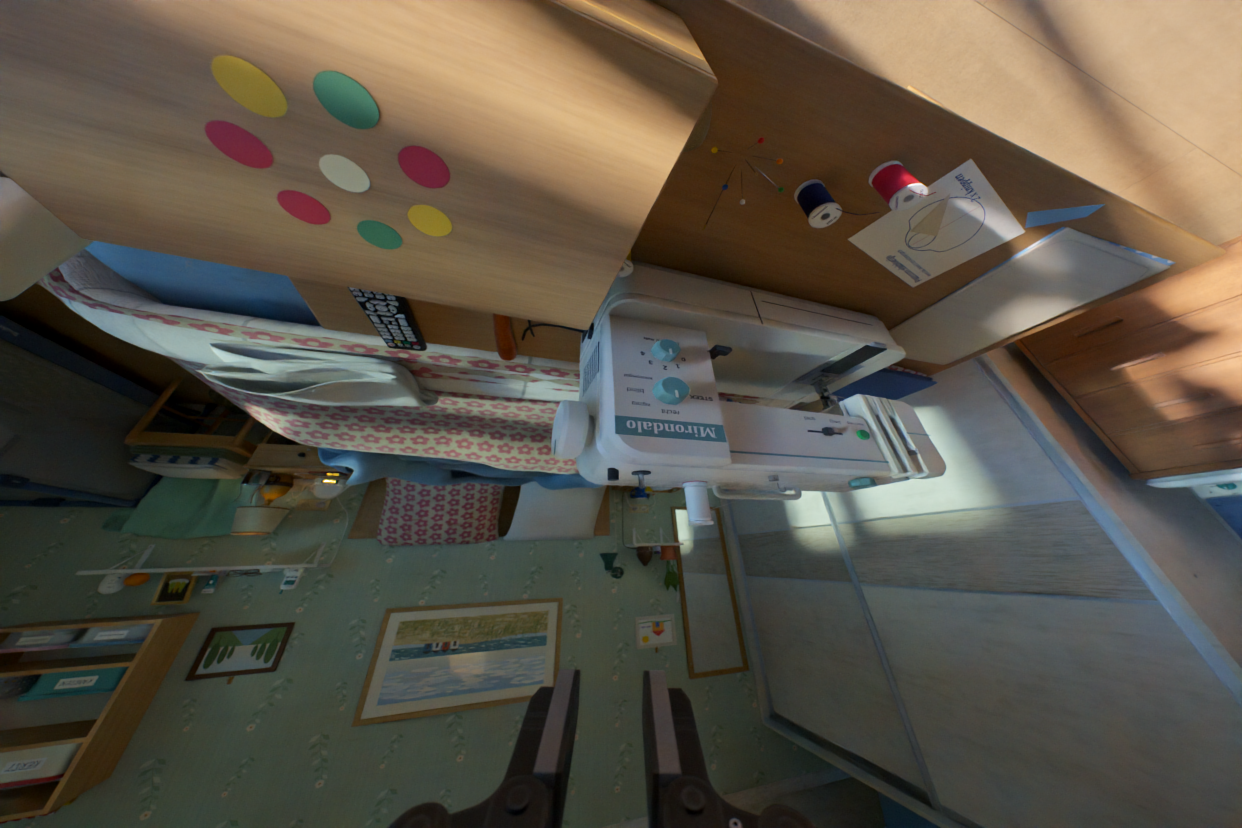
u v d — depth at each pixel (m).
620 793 1.781
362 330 0.509
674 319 0.381
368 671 1.734
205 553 1.804
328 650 1.746
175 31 0.132
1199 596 0.951
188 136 0.164
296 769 1.521
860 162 0.308
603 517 2.484
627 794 1.787
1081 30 0.693
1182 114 0.835
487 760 1.705
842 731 1.737
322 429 1.163
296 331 0.659
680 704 0.110
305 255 0.228
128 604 1.633
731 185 0.324
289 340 0.657
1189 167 0.955
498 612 2.030
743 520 2.669
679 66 0.145
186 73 0.143
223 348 0.630
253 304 0.694
